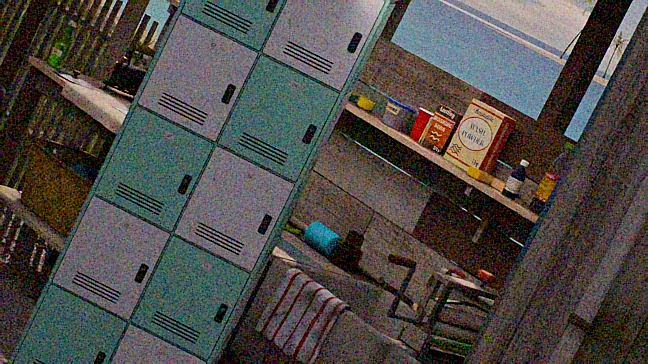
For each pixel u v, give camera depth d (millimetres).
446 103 6175
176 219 5088
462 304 5443
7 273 6941
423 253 6081
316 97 5016
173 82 5048
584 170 4320
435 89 6228
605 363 4141
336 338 5452
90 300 5135
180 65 5042
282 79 5019
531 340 4317
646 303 4102
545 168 5800
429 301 5373
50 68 6897
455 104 6145
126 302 5126
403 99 6325
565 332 4255
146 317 5125
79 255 5125
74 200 6736
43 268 7289
